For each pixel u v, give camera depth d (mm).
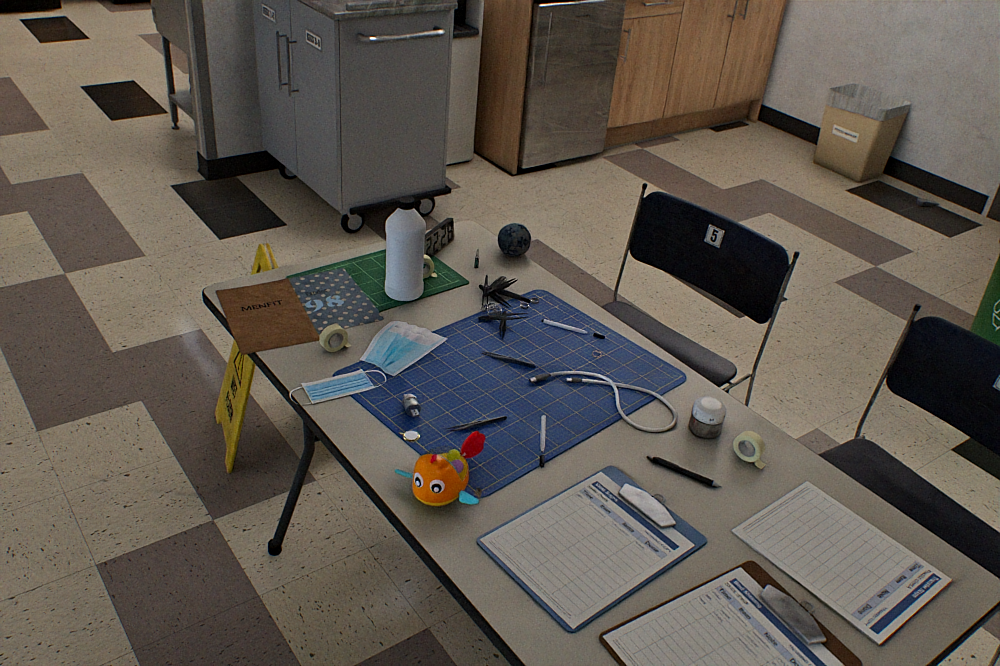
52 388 2846
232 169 4271
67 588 2203
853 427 3004
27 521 2374
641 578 1395
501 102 4490
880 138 4712
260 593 2236
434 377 1798
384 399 1725
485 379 1806
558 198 4369
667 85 4915
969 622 1378
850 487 1620
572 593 1359
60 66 5412
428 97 3704
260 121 4240
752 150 5134
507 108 4463
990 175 4529
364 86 3504
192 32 3870
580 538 1456
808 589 1404
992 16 4321
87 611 2152
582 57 4401
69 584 2214
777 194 4623
